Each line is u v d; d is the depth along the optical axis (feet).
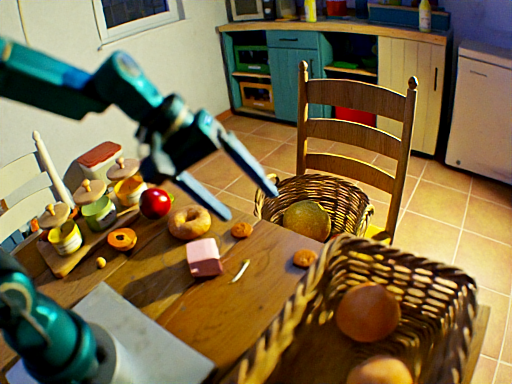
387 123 7.026
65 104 0.906
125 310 1.539
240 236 1.963
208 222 2.049
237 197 6.613
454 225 5.161
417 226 5.298
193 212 2.118
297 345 1.301
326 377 1.196
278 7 7.678
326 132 3.341
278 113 8.899
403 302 1.406
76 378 0.941
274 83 8.394
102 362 1.131
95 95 0.955
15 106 4.835
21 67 0.684
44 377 0.877
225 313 1.546
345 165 3.377
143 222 2.209
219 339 1.426
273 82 8.395
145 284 1.743
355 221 3.103
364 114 7.665
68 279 1.807
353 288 1.368
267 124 9.325
